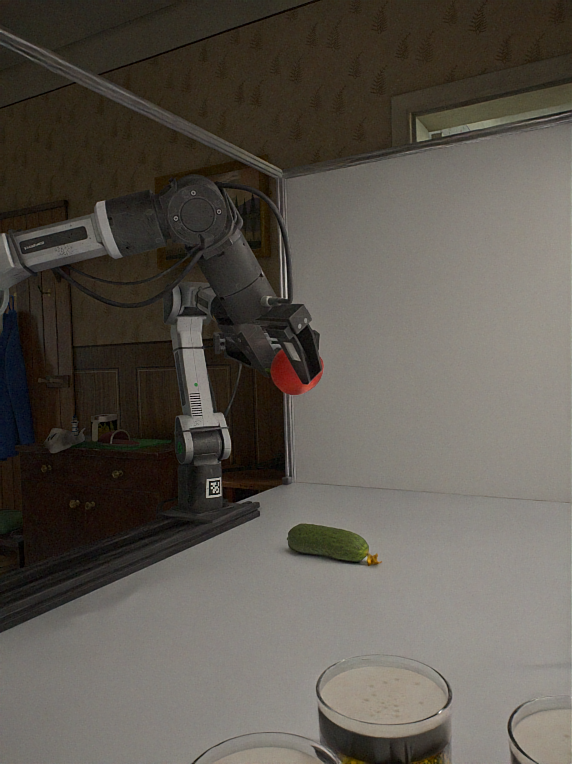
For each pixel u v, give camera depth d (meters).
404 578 0.880
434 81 2.113
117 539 1.018
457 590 0.828
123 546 1.035
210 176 2.554
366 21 2.219
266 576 0.906
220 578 0.904
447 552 0.989
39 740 0.524
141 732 0.531
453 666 0.626
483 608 0.767
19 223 3.107
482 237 1.351
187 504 1.170
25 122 3.078
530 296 1.309
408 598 0.806
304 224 1.562
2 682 0.624
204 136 1.279
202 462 1.154
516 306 1.323
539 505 1.274
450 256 1.387
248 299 0.656
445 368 1.403
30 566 0.893
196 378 1.195
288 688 0.594
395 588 0.843
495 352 1.348
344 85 2.269
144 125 2.721
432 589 0.835
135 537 1.053
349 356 1.516
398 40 2.167
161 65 2.663
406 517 1.214
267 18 2.409
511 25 1.990
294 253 1.579
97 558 0.979
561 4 1.919
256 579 0.895
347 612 0.768
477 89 2.032
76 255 0.616
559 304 1.282
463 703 0.559
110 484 2.393
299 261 1.573
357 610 0.773
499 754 0.486
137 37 2.719
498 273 1.338
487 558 0.954
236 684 0.605
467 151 1.359
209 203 0.600
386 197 1.454
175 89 2.633
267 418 2.483
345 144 2.277
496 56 2.015
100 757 0.499
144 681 0.617
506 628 0.709
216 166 2.516
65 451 2.487
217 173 2.532
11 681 0.625
